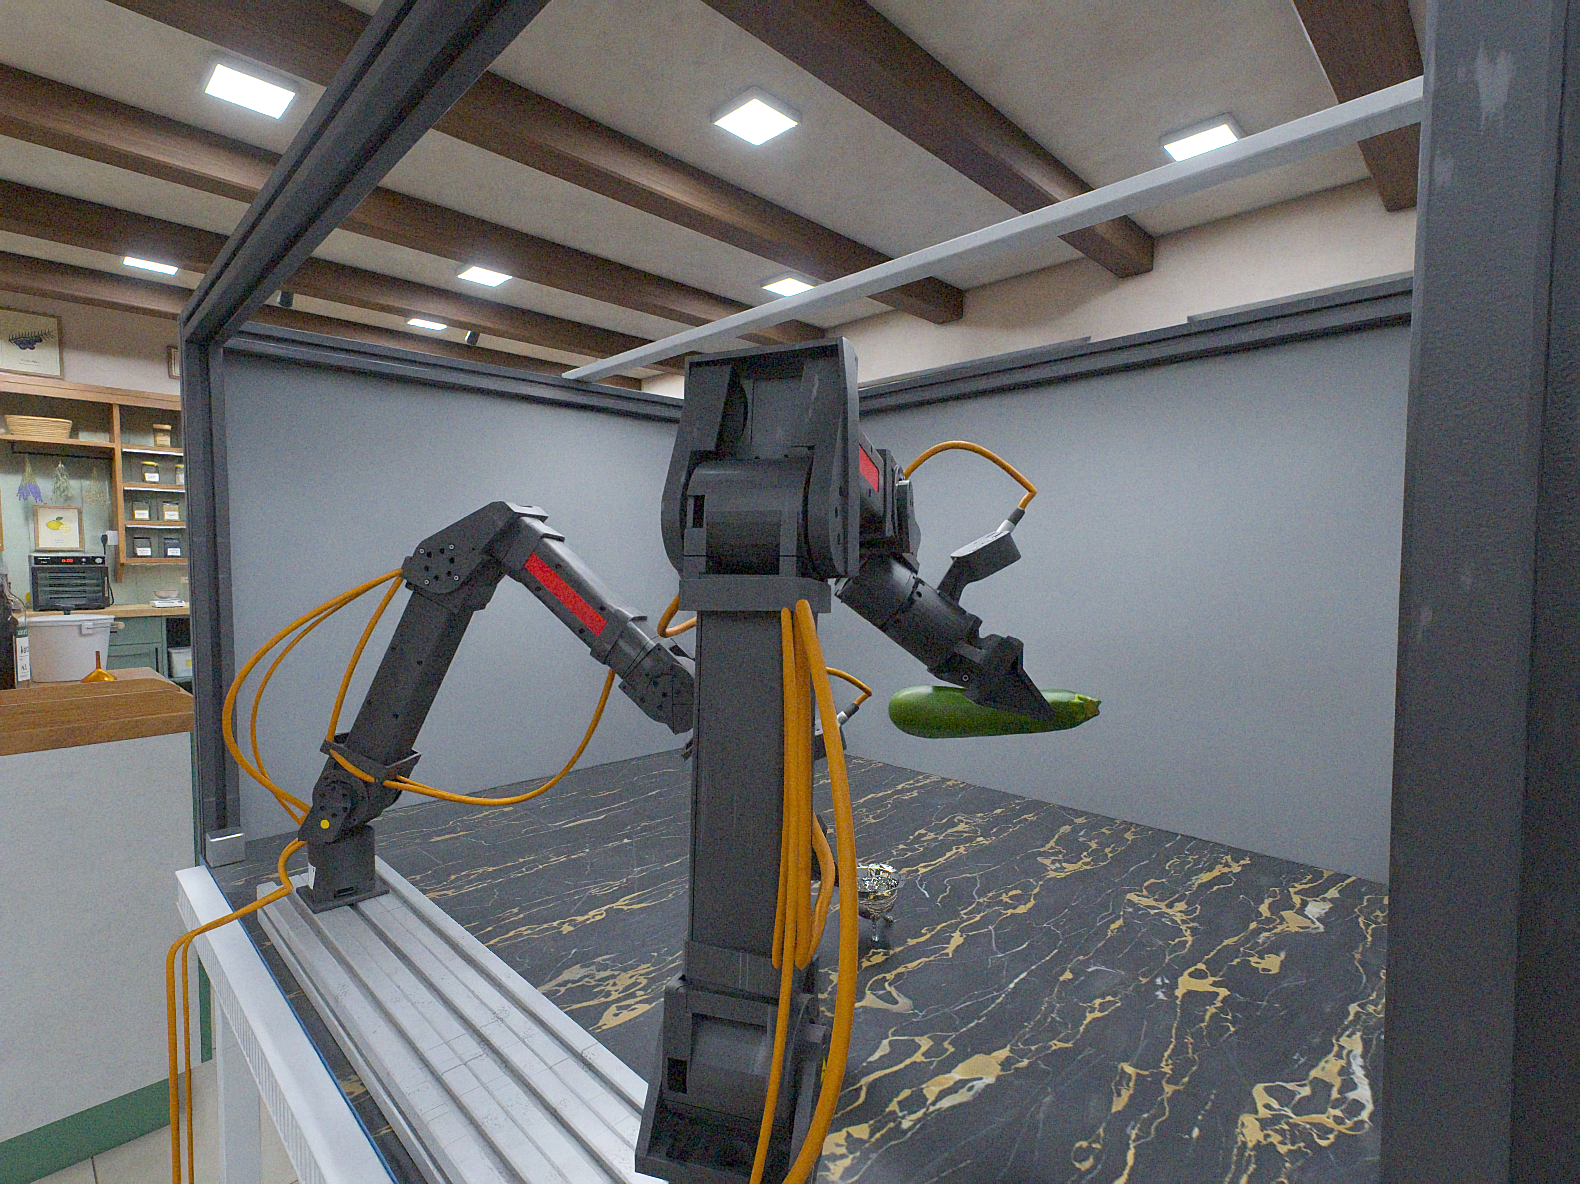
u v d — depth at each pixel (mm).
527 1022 591
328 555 1138
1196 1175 498
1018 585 1268
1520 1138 123
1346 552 953
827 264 3607
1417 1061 125
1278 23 2225
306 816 778
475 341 4836
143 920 1595
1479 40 115
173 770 1620
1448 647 120
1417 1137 125
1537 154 111
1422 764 123
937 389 1319
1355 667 951
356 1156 518
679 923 835
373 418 1173
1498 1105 118
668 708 741
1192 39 2289
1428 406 121
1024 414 1249
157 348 4812
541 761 1384
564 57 2363
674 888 923
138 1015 1596
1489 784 117
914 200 3301
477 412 1282
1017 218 748
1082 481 1185
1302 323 944
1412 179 2820
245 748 1076
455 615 776
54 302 4482
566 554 774
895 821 1156
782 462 372
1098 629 1176
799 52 2104
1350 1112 555
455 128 2472
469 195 3259
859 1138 528
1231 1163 508
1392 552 922
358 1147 525
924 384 1337
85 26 2244
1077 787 1209
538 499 1362
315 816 777
